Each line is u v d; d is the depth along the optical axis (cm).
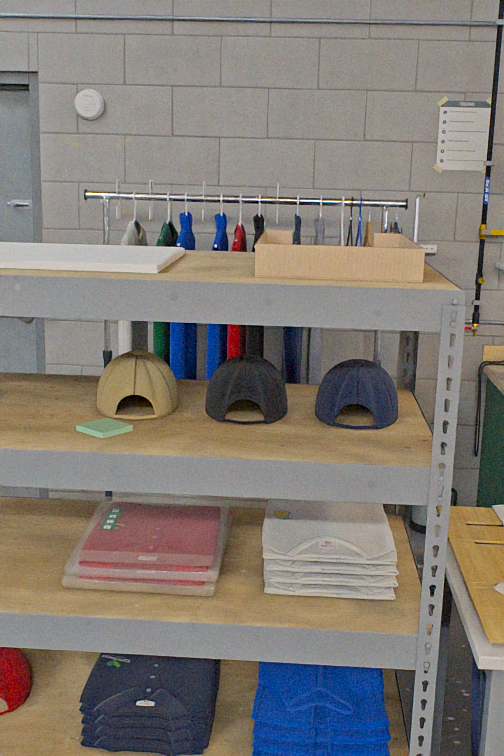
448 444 155.3
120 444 165.2
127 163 387.2
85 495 422.1
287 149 381.8
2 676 200.7
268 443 168.3
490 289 389.7
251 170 384.6
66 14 373.4
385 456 162.4
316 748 185.6
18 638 168.9
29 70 381.0
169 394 184.7
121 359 185.3
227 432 174.6
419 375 399.7
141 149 385.6
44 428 173.9
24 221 408.3
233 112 379.8
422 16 366.9
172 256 181.4
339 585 181.1
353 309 151.4
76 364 408.4
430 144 377.9
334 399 180.1
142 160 386.6
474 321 386.6
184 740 187.1
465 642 336.2
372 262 159.6
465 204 382.3
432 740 232.8
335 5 368.1
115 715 187.1
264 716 183.4
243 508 223.0
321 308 151.7
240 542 202.6
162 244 336.9
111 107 382.4
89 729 190.1
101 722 188.3
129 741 191.0
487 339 394.5
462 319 150.4
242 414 187.7
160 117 382.1
